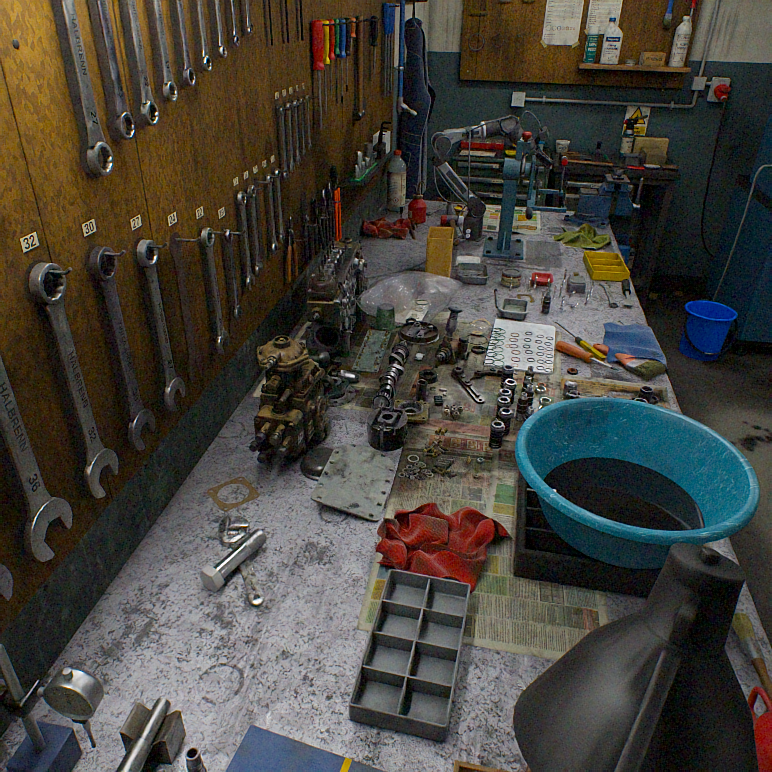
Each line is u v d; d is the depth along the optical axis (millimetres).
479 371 1646
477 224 2564
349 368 1669
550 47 3916
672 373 3550
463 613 1000
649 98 3991
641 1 3720
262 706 869
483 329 1885
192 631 969
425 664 923
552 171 4245
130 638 957
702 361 3678
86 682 678
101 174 842
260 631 972
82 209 843
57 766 760
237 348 1418
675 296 4500
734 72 3844
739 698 374
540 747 390
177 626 976
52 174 780
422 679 873
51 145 772
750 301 3581
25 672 860
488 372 1647
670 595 377
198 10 1059
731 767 355
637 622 396
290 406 1293
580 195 2763
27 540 783
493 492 1257
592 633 422
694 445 1143
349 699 842
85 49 814
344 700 879
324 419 1408
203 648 944
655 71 3880
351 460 1299
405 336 1800
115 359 954
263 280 1531
